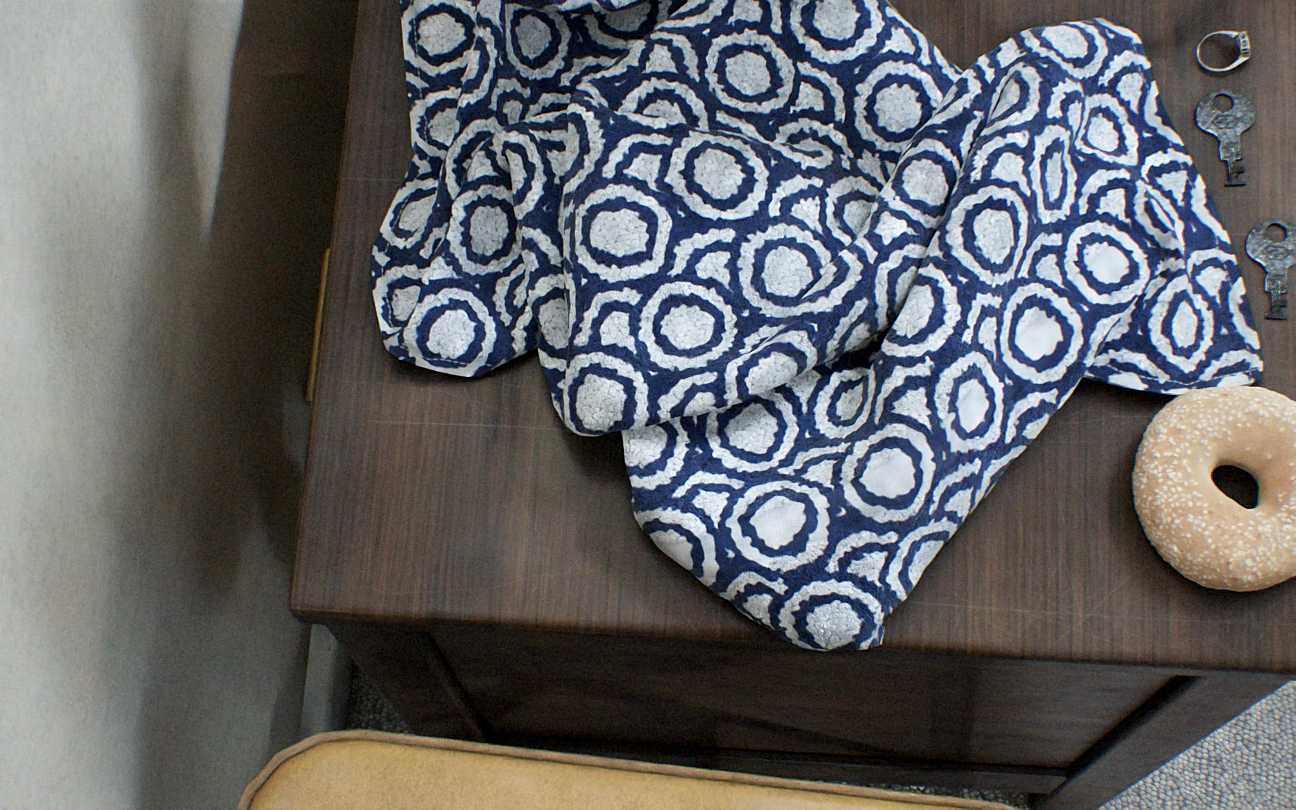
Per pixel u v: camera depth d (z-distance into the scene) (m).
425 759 0.728
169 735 0.983
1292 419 0.811
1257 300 0.855
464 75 0.896
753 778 0.729
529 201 0.838
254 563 1.144
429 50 0.901
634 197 0.810
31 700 0.781
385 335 0.855
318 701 1.305
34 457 0.771
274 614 1.202
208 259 1.010
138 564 0.916
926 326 0.797
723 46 0.860
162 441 0.945
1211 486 0.811
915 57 0.872
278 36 1.133
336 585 0.832
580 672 1.015
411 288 0.864
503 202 0.856
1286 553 0.798
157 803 0.968
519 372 0.857
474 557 0.833
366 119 0.896
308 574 0.834
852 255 0.810
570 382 0.812
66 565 0.816
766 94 0.861
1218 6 0.898
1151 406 0.842
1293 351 0.847
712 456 0.819
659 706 1.093
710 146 0.822
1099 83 0.864
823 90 0.867
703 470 0.816
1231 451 0.814
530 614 0.825
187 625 1.006
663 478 0.809
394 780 0.722
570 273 0.818
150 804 0.956
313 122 1.238
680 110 0.848
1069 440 0.839
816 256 0.824
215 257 1.023
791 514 0.797
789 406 0.826
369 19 0.911
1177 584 0.819
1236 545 0.796
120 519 0.886
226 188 1.038
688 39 0.855
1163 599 0.817
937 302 0.799
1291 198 0.868
